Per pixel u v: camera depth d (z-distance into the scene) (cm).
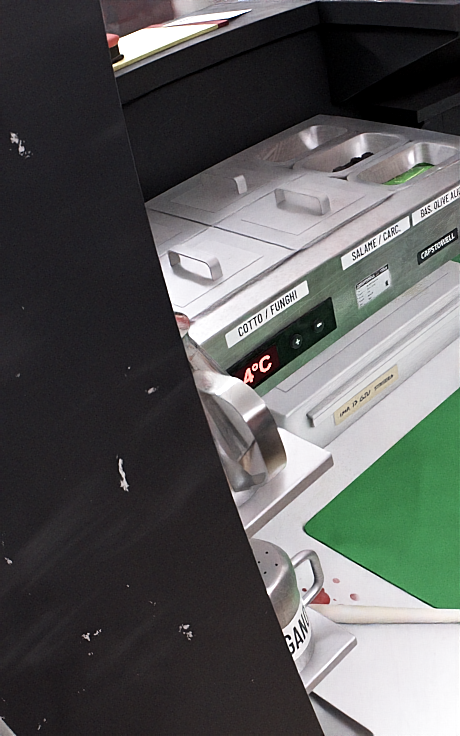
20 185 22.7
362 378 111.2
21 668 30.0
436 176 106.1
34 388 26.5
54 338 26.4
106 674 34.4
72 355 27.4
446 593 93.6
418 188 103.6
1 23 19.1
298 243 93.7
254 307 85.4
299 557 62.9
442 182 104.5
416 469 108.4
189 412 33.3
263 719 46.2
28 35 20.1
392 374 118.5
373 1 110.4
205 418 34.2
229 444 51.7
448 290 121.3
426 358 124.3
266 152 120.0
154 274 29.0
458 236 109.8
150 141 106.9
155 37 108.7
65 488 29.3
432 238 105.4
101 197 25.6
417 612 90.1
